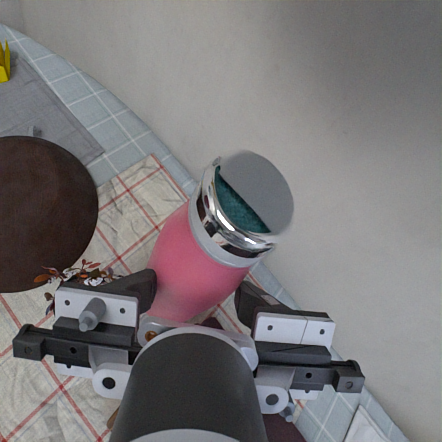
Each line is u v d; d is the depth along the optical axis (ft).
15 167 0.877
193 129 1.567
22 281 0.861
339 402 1.118
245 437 0.237
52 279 0.635
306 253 1.433
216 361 0.315
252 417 0.270
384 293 1.199
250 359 0.385
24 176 0.876
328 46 0.864
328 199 1.171
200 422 0.233
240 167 0.455
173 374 0.288
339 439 1.055
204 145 1.572
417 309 1.114
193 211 0.469
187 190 1.273
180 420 0.233
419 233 0.956
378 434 1.102
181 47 1.309
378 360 1.441
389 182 0.947
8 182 0.851
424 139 0.803
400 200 0.950
